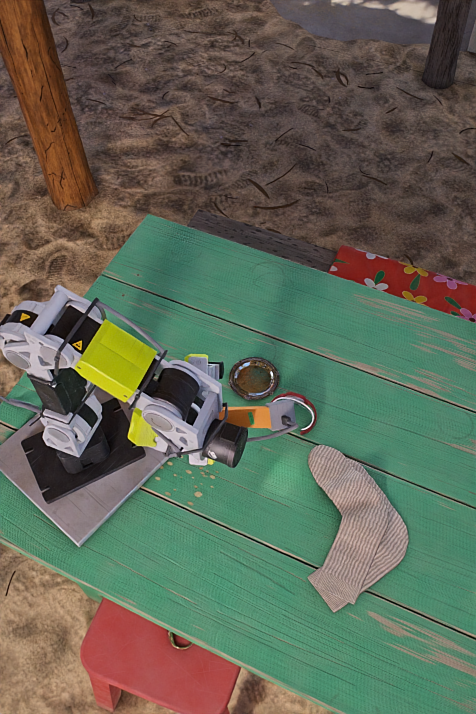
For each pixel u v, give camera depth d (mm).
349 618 978
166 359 1252
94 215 2530
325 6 3426
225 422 892
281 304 1321
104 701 1502
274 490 1097
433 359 1238
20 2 1895
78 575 1023
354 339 1269
